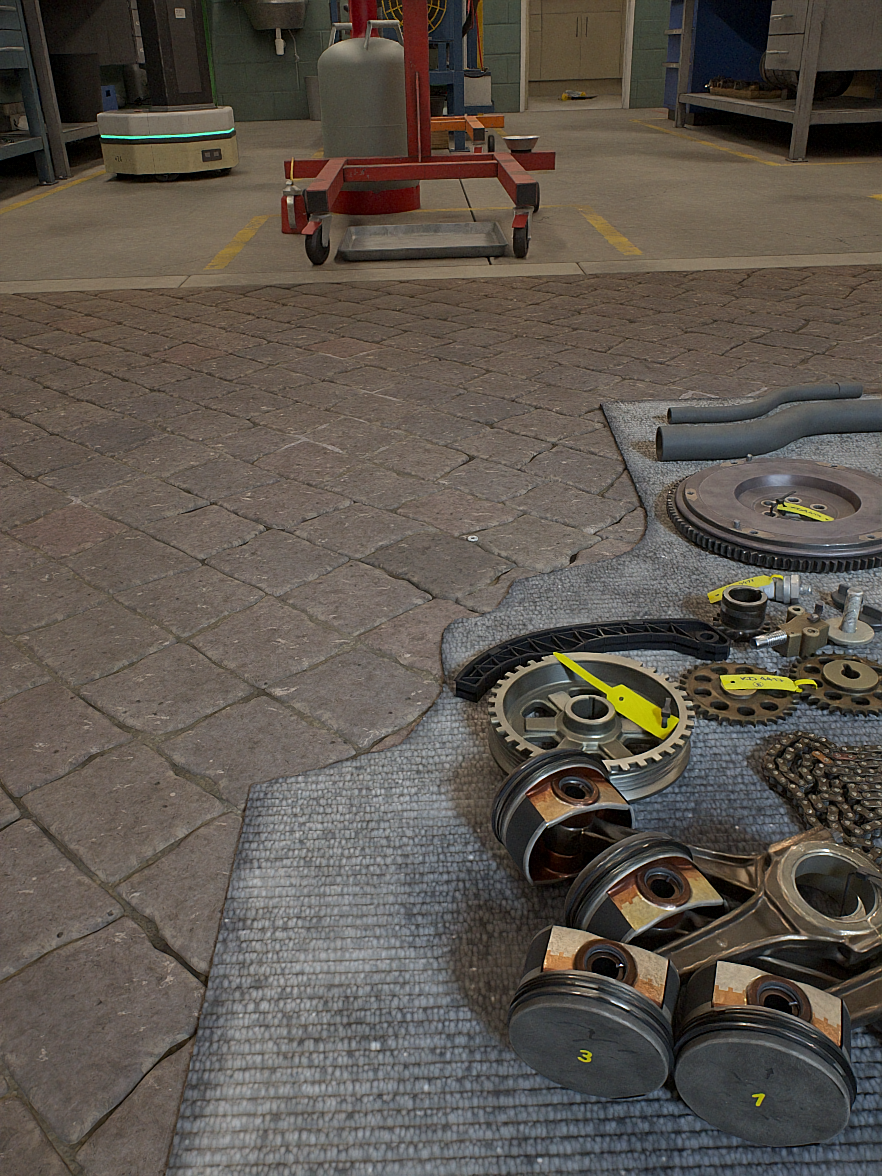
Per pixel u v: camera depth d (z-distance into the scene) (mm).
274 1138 459
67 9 5413
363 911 579
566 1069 466
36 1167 457
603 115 7173
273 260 2465
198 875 617
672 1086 476
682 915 505
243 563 996
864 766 664
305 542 1035
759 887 516
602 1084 463
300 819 651
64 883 614
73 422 1401
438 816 650
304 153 5124
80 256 2597
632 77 7723
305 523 1078
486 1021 511
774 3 4234
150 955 563
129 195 3745
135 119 3968
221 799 685
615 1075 456
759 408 1301
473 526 1058
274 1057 496
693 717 680
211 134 4093
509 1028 458
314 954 552
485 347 1705
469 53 6269
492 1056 494
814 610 818
